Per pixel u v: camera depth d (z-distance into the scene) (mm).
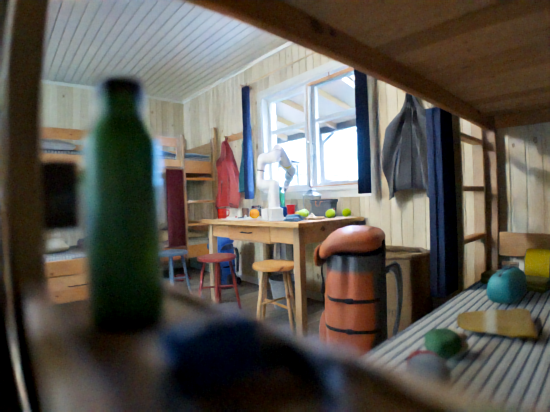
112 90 289
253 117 3421
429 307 1867
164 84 3915
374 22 786
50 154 2762
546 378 653
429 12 734
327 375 173
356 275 1318
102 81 289
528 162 1672
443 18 758
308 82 2898
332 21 781
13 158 353
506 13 715
